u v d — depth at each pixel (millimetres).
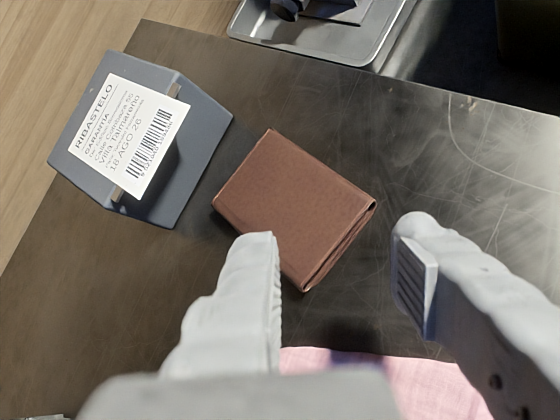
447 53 430
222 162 368
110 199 315
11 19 414
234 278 137
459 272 137
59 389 392
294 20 467
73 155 353
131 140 317
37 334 431
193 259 354
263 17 576
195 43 433
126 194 322
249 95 374
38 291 451
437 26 444
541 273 227
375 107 306
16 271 483
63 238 455
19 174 478
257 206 315
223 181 361
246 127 365
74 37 463
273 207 307
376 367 243
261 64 377
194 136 349
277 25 559
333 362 257
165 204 355
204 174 375
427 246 161
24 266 477
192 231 363
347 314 274
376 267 273
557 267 224
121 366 361
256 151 332
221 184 361
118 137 327
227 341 100
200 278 344
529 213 238
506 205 245
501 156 254
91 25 471
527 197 241
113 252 407
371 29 481
